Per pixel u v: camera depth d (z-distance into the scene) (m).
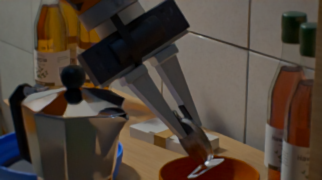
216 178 1.129
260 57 1.297
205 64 1.400
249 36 1.312
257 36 1.295
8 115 1.307
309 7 1.204
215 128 1.407
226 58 1.357
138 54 1.020
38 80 1.458
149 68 1.520
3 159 1.233
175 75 1.039
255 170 1.089
